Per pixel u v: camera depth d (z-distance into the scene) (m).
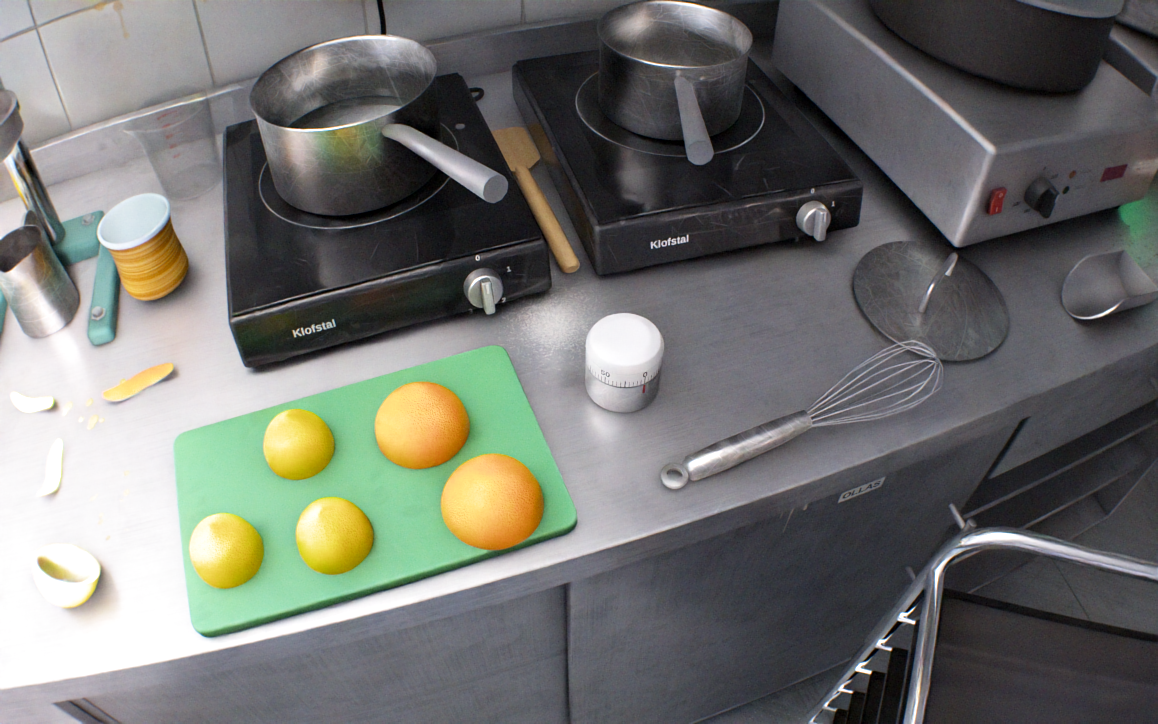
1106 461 1.331
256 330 0.666
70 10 0.767
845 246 0.819
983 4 0.711
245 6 0.863
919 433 0.662
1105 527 1.590
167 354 0.707
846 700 1.366
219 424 0.642
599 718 1.029
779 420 0.639
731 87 0.796
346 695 0.761
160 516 0.593
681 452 0.649
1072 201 0.809
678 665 0.961
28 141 0.857
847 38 0.856
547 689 0.927
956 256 0.750
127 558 0.566
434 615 0.583
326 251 0.705
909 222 0.850
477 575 0.574
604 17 0.827
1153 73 0.826
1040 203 0.753
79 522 0.583
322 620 0.545
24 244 0.708
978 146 0.711
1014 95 0.769
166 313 0.743
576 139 0.821
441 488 0.609
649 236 0.755
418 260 0.697
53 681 0.490
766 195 0.773
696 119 0.656
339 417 0.650
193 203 0.859
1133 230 0.867
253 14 0.874
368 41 0.782
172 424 0.654
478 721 0.942
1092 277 0.783
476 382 0.677
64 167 0.887
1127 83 0.826
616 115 0.829
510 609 0.724
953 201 0.771
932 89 0.761
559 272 0.784
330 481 0.609
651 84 0.776
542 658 0.843
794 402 0.683
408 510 0.595
